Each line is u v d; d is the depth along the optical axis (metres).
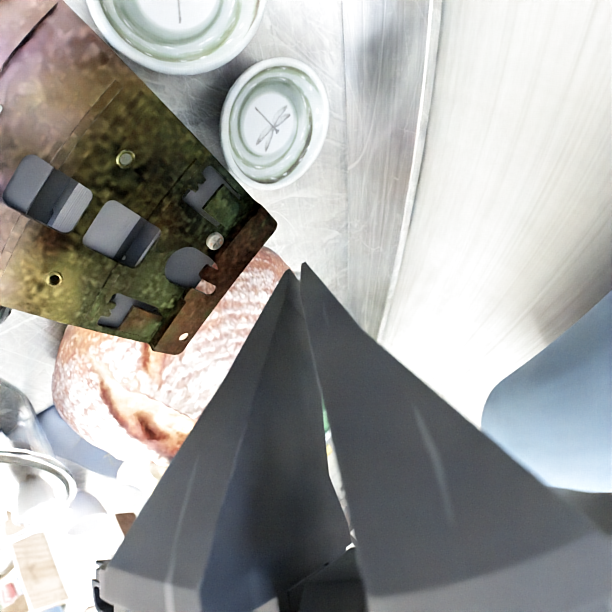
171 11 0.093
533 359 0.171
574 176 0.140
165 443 0.149
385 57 0.168
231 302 0.169
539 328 0.241
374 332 0.503
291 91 0.174
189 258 0.108
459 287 0.305
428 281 0.342
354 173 0.285
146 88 0.059
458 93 0.169
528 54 0.113
